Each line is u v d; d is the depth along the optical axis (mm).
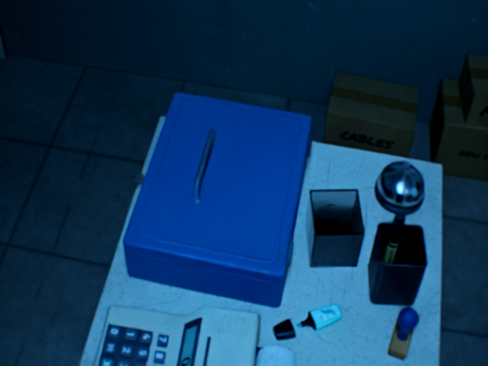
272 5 2439
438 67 2476
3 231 2298
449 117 2350
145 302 1083
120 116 2623
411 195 1173
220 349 976
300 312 1080
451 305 2175
